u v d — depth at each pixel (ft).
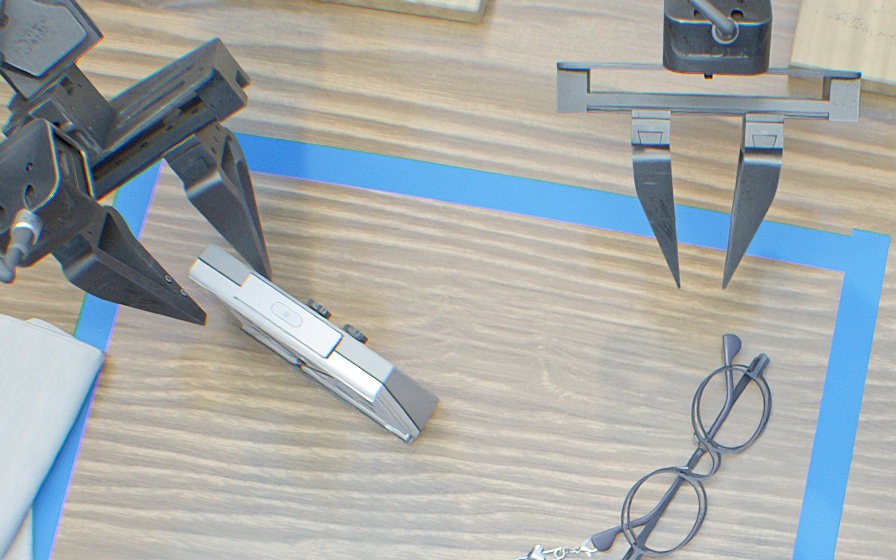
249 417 2.598
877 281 2.678
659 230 2.381
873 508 2.616
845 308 2.668
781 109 2.312
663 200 2.347
